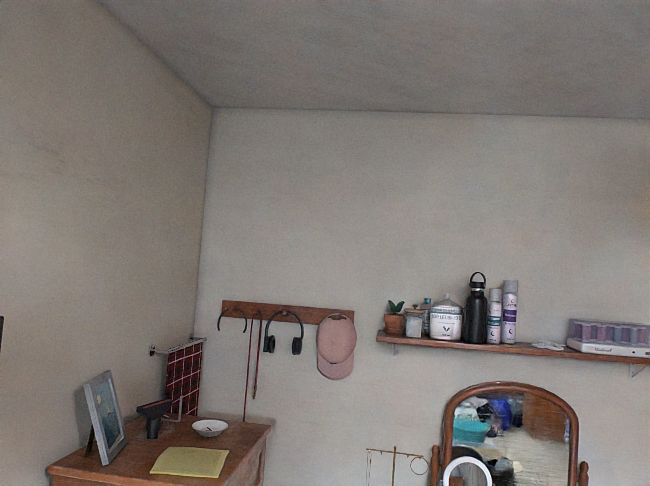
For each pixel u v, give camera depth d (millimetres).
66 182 1201
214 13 1301
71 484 1168
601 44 1314
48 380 1179
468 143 1943
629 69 1449
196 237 2015
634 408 1796
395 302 1941
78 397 1300
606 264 1843
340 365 1933
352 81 1704
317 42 1428
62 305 1215
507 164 1917
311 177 2021
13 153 1028
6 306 1035
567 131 1894
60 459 1200
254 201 2048
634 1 1105
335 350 1851
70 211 1223
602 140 1874
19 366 1082
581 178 1876
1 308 1022
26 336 1098
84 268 1294
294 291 1999
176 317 1872
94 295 1345
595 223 1858
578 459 1811
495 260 1900
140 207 1559
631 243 1836
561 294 1858
